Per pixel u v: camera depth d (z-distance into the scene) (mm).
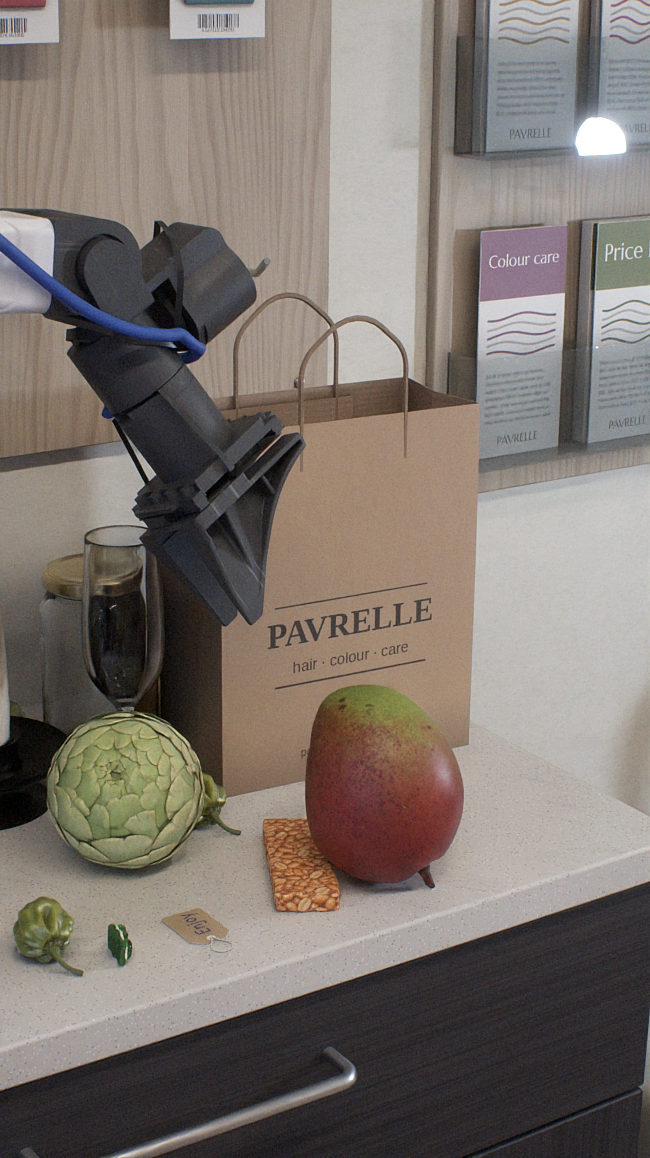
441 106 1668
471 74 1675
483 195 1718
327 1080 1230
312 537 1420
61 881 1316
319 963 1230
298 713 1458
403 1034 1303
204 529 1194
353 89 1630
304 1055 1259
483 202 1720
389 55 1641
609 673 1989
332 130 1630
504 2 1649
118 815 1276
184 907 1282
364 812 1266
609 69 1737
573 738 1986
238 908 1282
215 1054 1217
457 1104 1352
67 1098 1162
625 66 1746
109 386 1196
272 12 1550
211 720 1448
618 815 1423
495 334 1745
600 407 1832
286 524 1407
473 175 1706
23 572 1584
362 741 1272
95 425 1566
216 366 1613
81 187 1501
